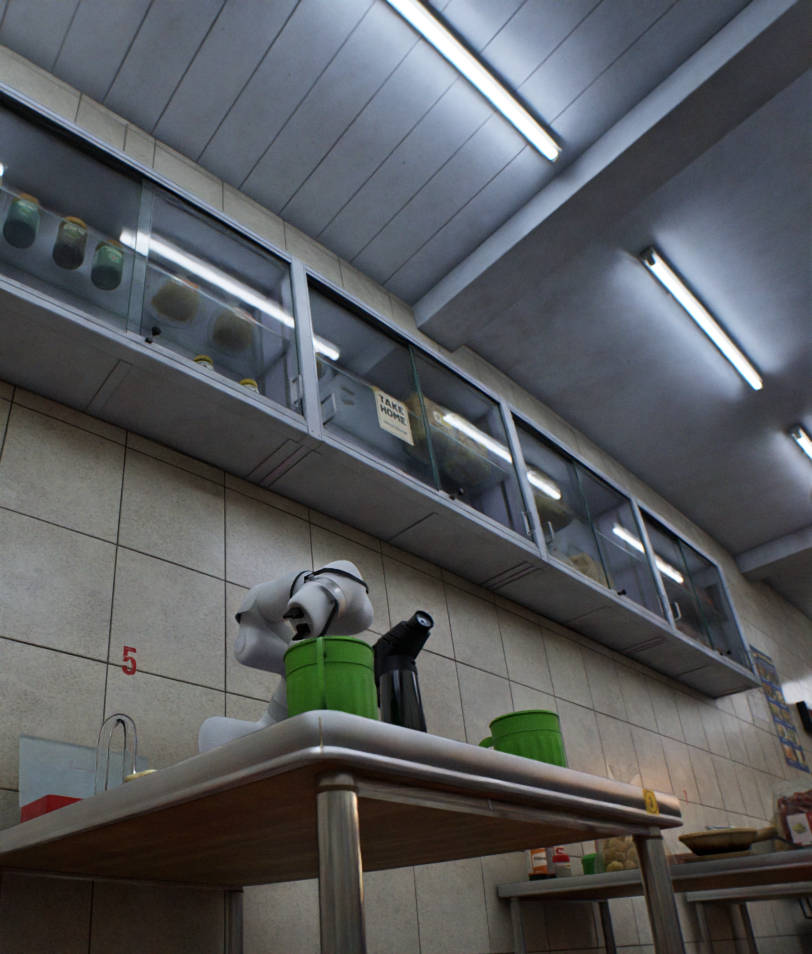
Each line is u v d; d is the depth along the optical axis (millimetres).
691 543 3397
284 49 2046
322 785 477
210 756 555
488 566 2298
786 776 3826
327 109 2218
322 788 475
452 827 712
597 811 642
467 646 2236
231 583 1734
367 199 2525
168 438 1749
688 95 1972
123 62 2091
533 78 2085
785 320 2910
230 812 630
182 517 1718
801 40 1801
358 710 567
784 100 2077
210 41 2029
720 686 3322
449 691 2092
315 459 1815
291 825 694
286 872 1136
